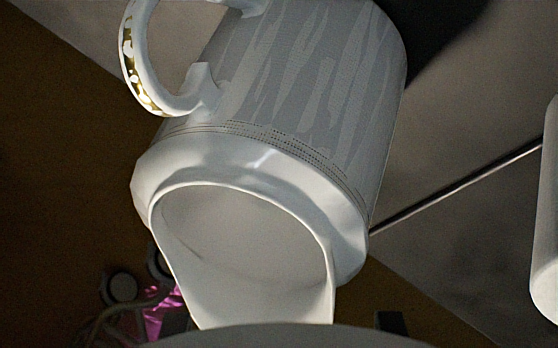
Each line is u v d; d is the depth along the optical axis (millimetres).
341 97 222
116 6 290
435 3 249
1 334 3034
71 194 2123
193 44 294
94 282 2476
